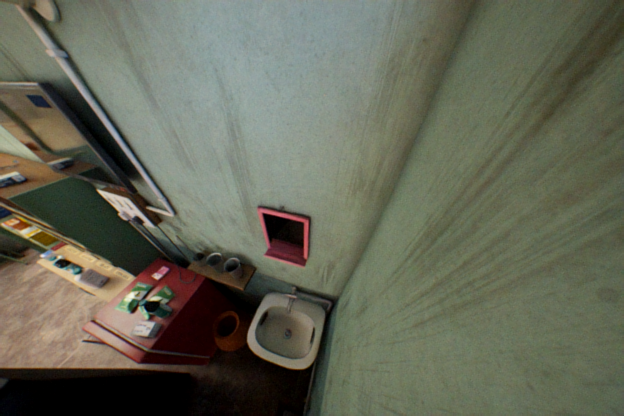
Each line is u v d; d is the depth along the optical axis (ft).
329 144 1.006
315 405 2.084
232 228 2.043
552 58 0.241
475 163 0.387
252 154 1.207
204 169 1.456
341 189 1.210
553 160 0.222
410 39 0.602
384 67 0.686
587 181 0.181
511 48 0.325
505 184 0.296
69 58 1.032
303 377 4.019
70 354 3.841
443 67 0.629
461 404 0.271
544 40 0.257
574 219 0.188
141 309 2.714
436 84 0.673
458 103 0.500
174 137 1.290
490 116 0.360
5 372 1.577
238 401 3.575
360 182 1.127
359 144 0.956
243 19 0.690
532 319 0.208
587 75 0.195
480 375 0.255
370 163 1.016
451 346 0.332
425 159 0.678
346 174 1.116
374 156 0.979
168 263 3.515
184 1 0.689
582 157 0.190
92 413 1.820
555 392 0.166
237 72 0.852
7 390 1.234
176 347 2.859
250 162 1.263
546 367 0.180
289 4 0.622
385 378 0.564
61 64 1.010
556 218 0.207
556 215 0.207
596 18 0.191
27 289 4.916
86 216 2.436
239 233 2.078
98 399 1.891
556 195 0.212
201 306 3.369
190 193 1.785
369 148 0.956
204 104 1.028
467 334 0.303
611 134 0.166
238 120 1.049
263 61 0.789
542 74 0.254
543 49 0.257
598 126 0.178
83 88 1.129
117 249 2.945
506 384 0.215
